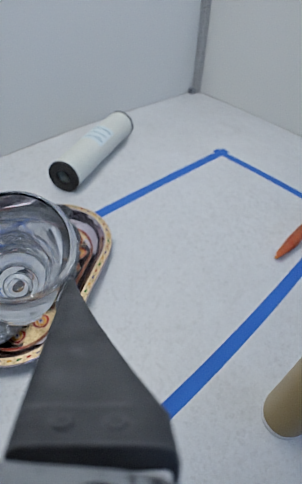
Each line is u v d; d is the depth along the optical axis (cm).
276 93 84.5
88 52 70.3
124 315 44.0
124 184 64.6
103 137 66.0
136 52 79.4
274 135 84.4
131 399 6.9
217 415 35.1
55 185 61.8
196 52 93.8
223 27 85.0
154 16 76.1
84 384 7.4
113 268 49.6
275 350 41.1
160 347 40.9
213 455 31.9
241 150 77.0
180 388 37.2
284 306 46.1
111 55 75.0
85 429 5.9
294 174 71.2
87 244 52.6
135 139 77.7
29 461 5.5
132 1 69.3
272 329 43.3
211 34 88.9
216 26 86.3
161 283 48.1
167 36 82.9
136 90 87.0
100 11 65.8
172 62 89.9
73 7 61.1
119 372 8.1
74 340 9.6
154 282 48.1
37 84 66.5
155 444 5.7
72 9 61.2
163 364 39.3
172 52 87.6
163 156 72.7
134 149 74.3
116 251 52.0
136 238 54.3
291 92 81.2
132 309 44.7
